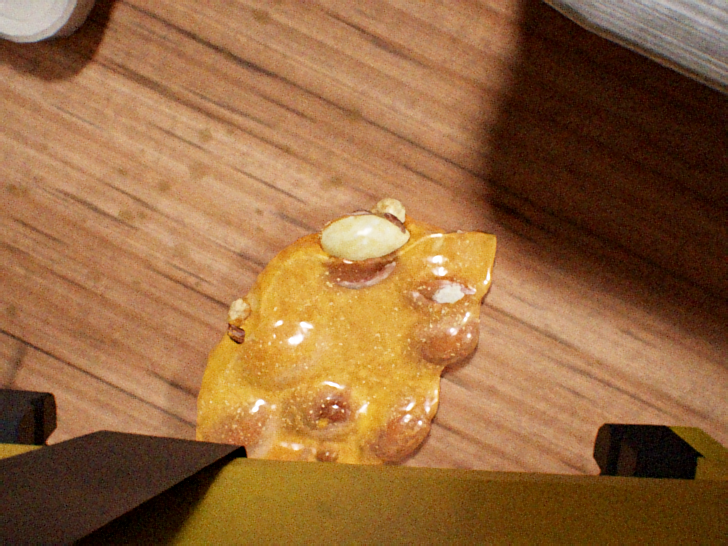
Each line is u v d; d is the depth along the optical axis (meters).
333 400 0.193
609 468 0.130
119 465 0.069
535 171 0.185
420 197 0.189
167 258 0.199
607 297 0.190
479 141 0.184
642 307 0.190
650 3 0.104
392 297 0.188
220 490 0.073
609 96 0.179
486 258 0.186
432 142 0.185
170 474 0.067
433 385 0.193
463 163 0.186
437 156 0.186
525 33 0.177
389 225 0.184
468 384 0.199
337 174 0.189
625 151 0.181
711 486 0.082
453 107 0.183
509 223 0.188
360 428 0.196
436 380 0.193
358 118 0.185
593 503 0.076
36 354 0.209
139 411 0.209
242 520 0.068
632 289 0.189
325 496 0.073
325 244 0.186
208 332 0.202
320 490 0.075
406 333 0.190
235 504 0.071
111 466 0.068
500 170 0.185
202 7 0.183
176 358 0.205
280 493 0.073
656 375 0.193
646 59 0.176
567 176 0.184
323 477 0.077
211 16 0.184
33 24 0.174
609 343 0.192
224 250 0.197
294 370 0.191
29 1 0.182
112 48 0.188
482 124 0.183
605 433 0.132
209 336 0.202
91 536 0.063
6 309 0.206
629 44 0.106
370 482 0.077
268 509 0.070
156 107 0.190
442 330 0.186
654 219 0.184
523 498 0.076
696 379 0.192
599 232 0.186
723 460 0.118
